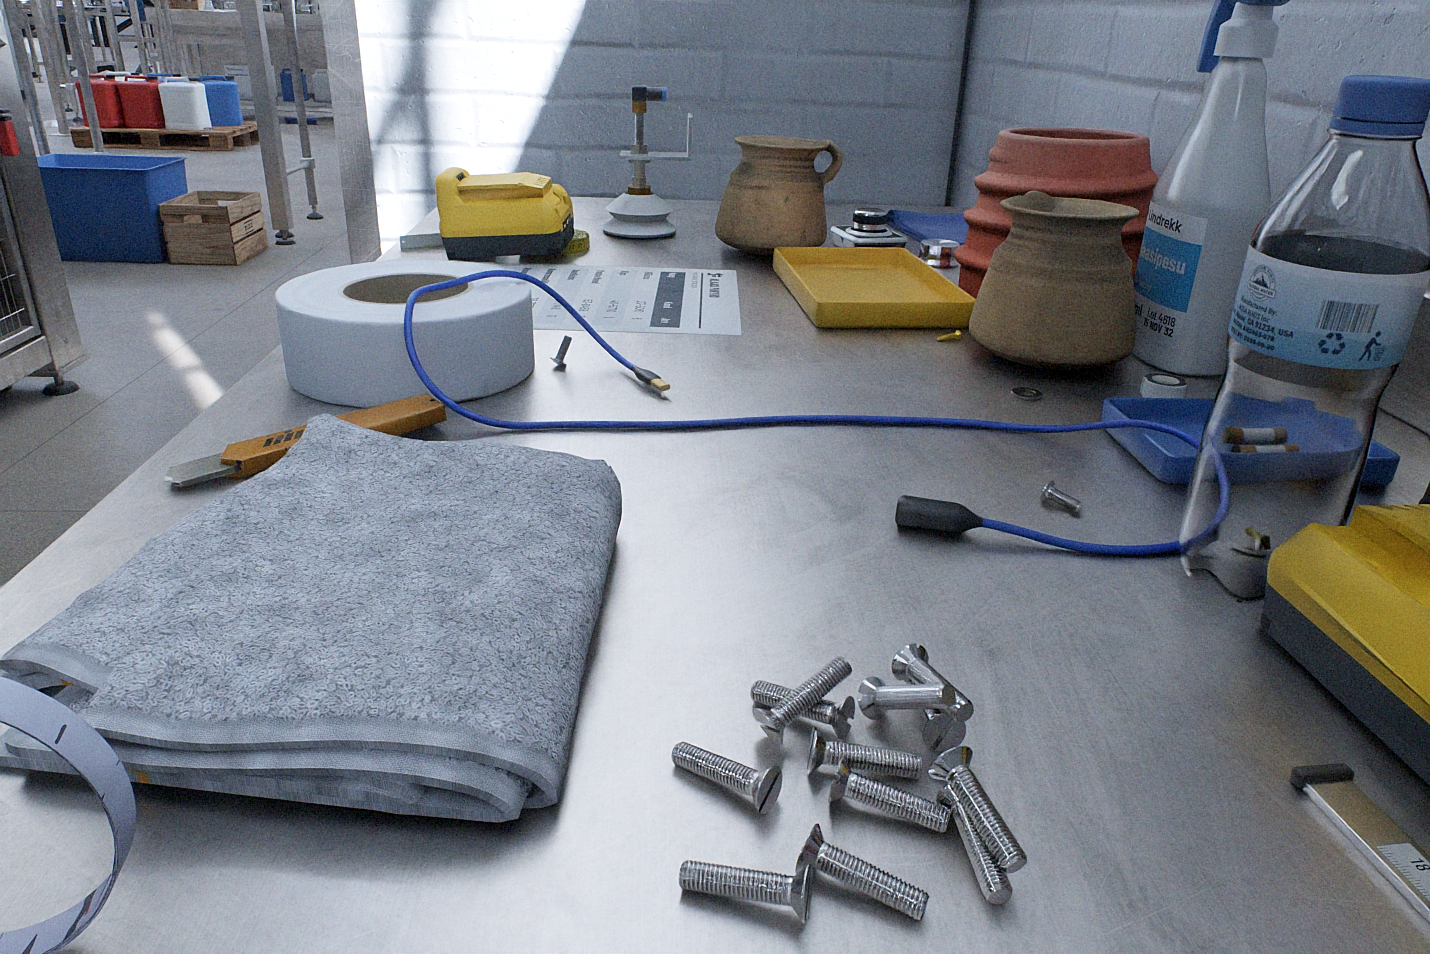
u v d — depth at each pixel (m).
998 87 1.448
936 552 0.451
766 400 0.622
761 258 0.990
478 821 0.292
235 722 0.290
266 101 4.702
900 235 1.027
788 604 0.406
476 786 0.282
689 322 0.773
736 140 0.964
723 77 1.569
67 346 3.007
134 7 9.840
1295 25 0.776
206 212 4.455
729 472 0.522
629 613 0.396
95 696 0.290
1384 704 0.333
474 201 0.922
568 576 0.367
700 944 0.256
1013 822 0.299
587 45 1.538
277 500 0.391
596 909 0.265
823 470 0.529
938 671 0.368
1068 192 0.765
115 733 0.282
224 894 0.265
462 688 0.303
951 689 0.315
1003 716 0.345
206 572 0.339
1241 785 0.318
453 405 0.554
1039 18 1.295
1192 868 0.285
